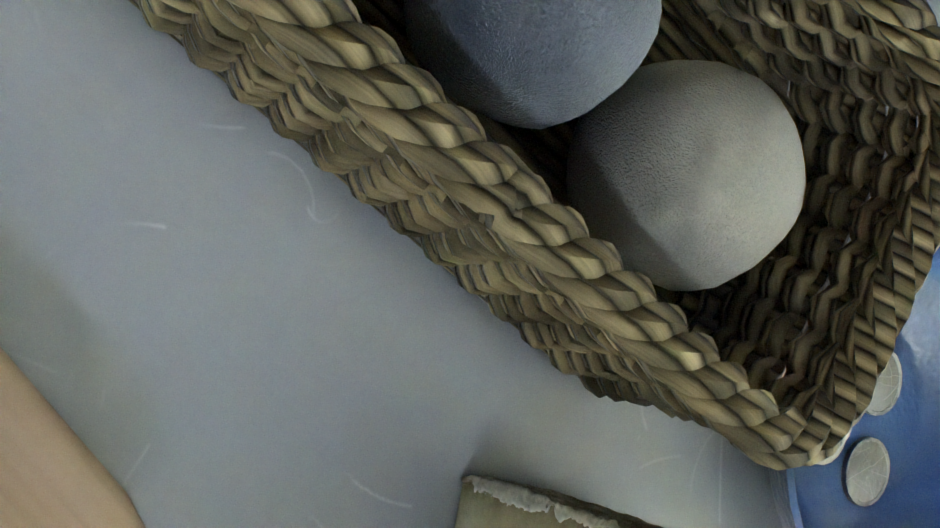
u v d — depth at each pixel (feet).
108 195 1.271
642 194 1.373
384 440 1.447
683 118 1.367
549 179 1.512
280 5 1.045
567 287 1.229
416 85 1.107
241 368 1.354
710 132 1.361
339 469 1.420
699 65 1.415
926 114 1.511
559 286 1.230
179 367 1.318
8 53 1.214
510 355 1.530
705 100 1.373
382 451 1.447
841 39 1.513
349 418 1.423
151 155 1.291
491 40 1.255
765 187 1.373
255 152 1.349
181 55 1.302
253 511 1.369
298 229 1.379
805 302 1.516
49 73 1.235
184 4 1.177
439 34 1.280
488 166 1.150
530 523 1.418
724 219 1.368
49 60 1.234
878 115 1.555
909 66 1.476
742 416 1.333
